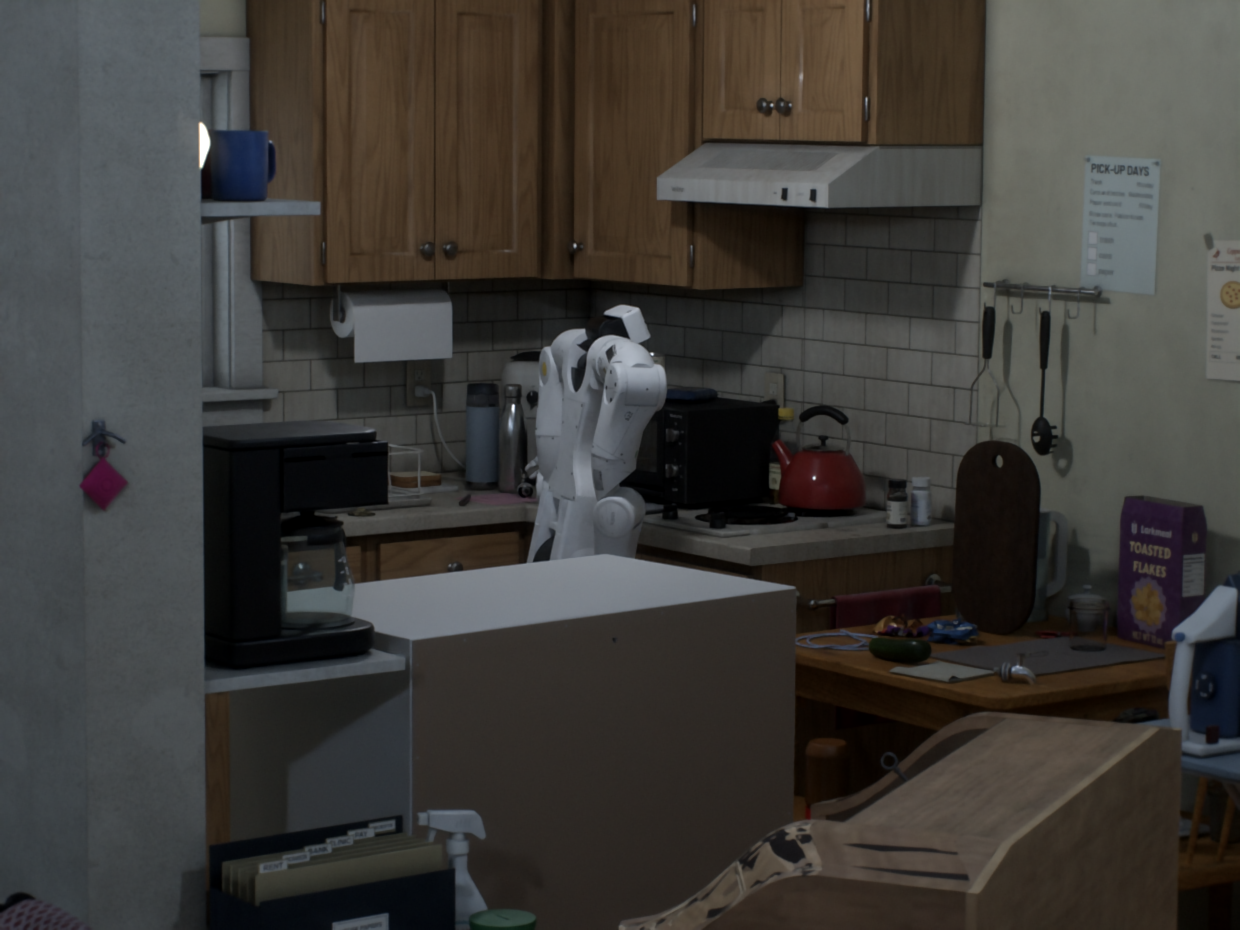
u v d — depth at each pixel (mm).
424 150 7184
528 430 7391
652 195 7125
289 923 4123
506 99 7312
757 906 3330
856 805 4139
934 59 6583
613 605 4848
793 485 6820
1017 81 6594
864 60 6501
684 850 4935
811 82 6638
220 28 7206
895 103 6530
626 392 6047
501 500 7147
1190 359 6237
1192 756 4510
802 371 7237
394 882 4220
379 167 7117
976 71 6658
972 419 6770
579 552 6244
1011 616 6284
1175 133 6232
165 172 4105
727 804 4990
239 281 7283
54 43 4055
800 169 6586
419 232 7198
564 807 4756
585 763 4776
